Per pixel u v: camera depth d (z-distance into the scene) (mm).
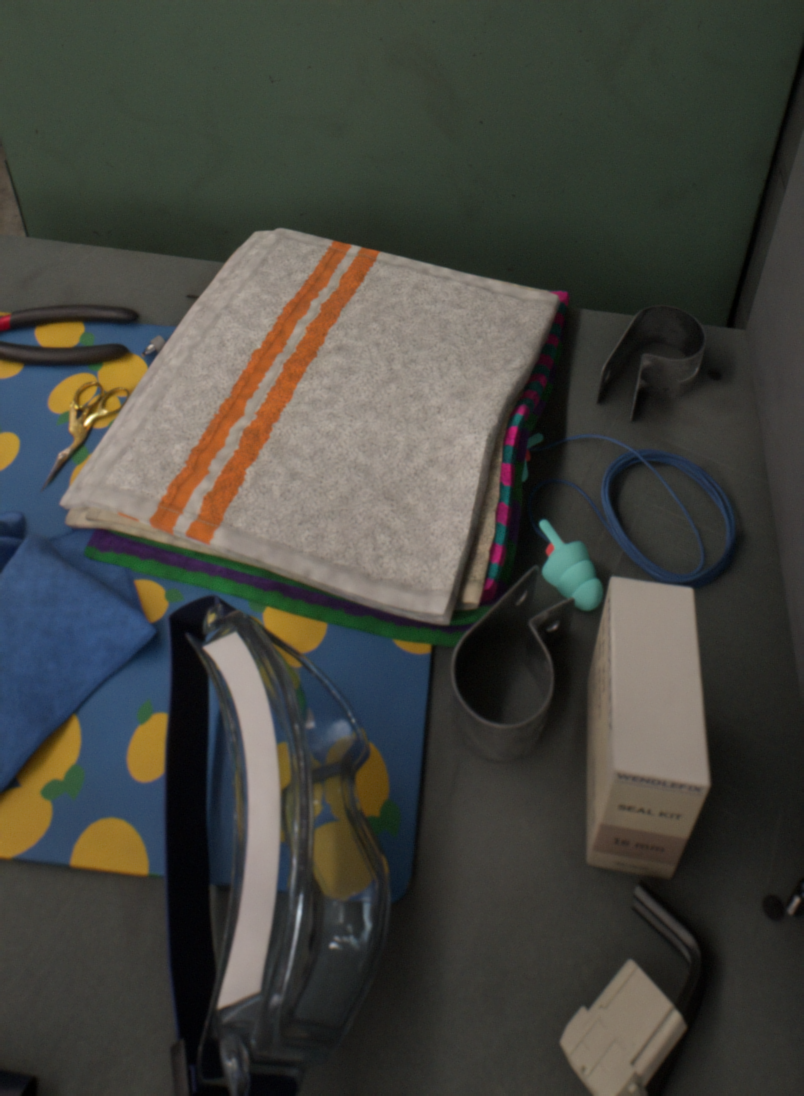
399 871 450
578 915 441
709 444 655
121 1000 414
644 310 705
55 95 858
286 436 614
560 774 488
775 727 508
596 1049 389
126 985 418
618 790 408
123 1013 410
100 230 944
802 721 511
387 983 420
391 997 416
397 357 670
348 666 526
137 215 925
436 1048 403
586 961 427
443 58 770
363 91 801
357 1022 409
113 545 578
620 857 446
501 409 605
